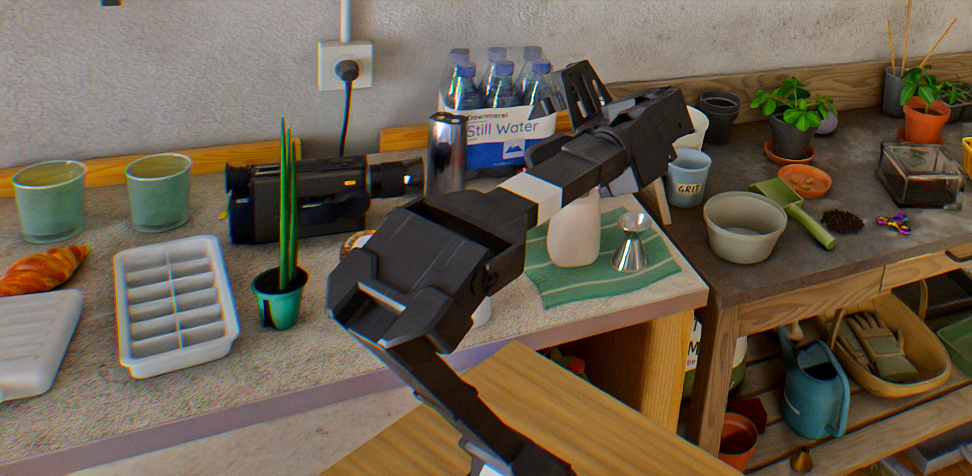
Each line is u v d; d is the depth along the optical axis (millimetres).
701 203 1648
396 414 1129
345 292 576
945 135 2143
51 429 920
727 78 1960
